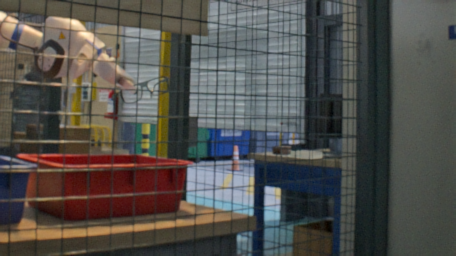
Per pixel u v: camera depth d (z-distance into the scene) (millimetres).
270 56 7143
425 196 2846
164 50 7199
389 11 3162
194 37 8246
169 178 1405
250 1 2137
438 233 2759
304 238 3568
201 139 12761
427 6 2994
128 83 1631
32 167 1175
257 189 3697
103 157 1555
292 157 3486
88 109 10198
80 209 1251
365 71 1650
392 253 2927
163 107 7095
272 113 6984
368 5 1679
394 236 2936
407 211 2906
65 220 1246
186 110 2295
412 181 2913
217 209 1486
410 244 2861
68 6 1100
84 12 1121
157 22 1228
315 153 3814
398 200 2954
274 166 3627
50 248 1062
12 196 1156
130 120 9084
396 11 3129
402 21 3094
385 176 1636
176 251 1287
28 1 1049
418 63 2989
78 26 1672
